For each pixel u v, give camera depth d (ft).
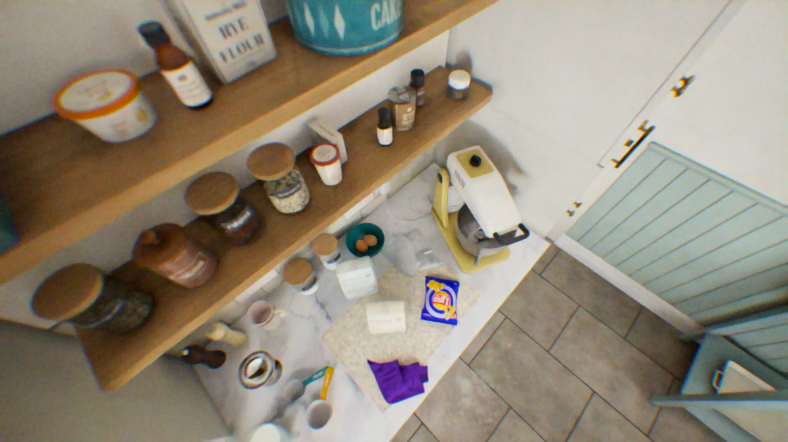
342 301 3.515
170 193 1.977
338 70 1.517
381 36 1.568
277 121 1.408
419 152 2.619
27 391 1.540
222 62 1.374
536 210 3.709
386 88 2.869
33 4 1.147
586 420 5.375
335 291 3.579
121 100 1.146
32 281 1.711
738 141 3.763
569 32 2.278
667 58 1.973
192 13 1.188
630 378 5.721
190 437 2.315
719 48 3.389
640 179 4.886
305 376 3.105
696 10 1.752
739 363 5.193
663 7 1.841
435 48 3.032
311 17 1.447
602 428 5.312
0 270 0.994
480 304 3.488
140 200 1.180
